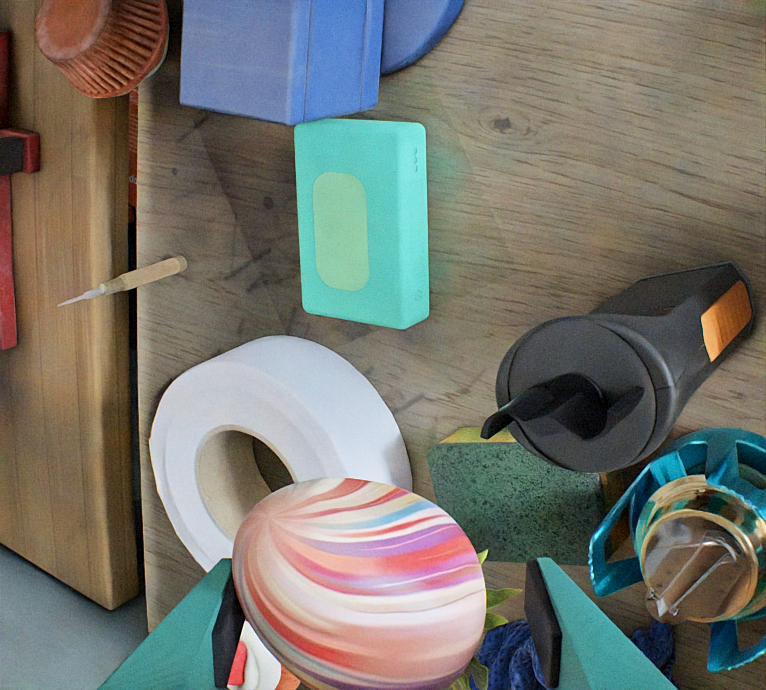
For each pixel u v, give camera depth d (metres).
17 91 0.719
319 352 0.616
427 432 0.600
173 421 0.635
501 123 0.520
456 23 0.517
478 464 0.546
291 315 0.632
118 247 0.736
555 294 0.530
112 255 0.733
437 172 0.548
